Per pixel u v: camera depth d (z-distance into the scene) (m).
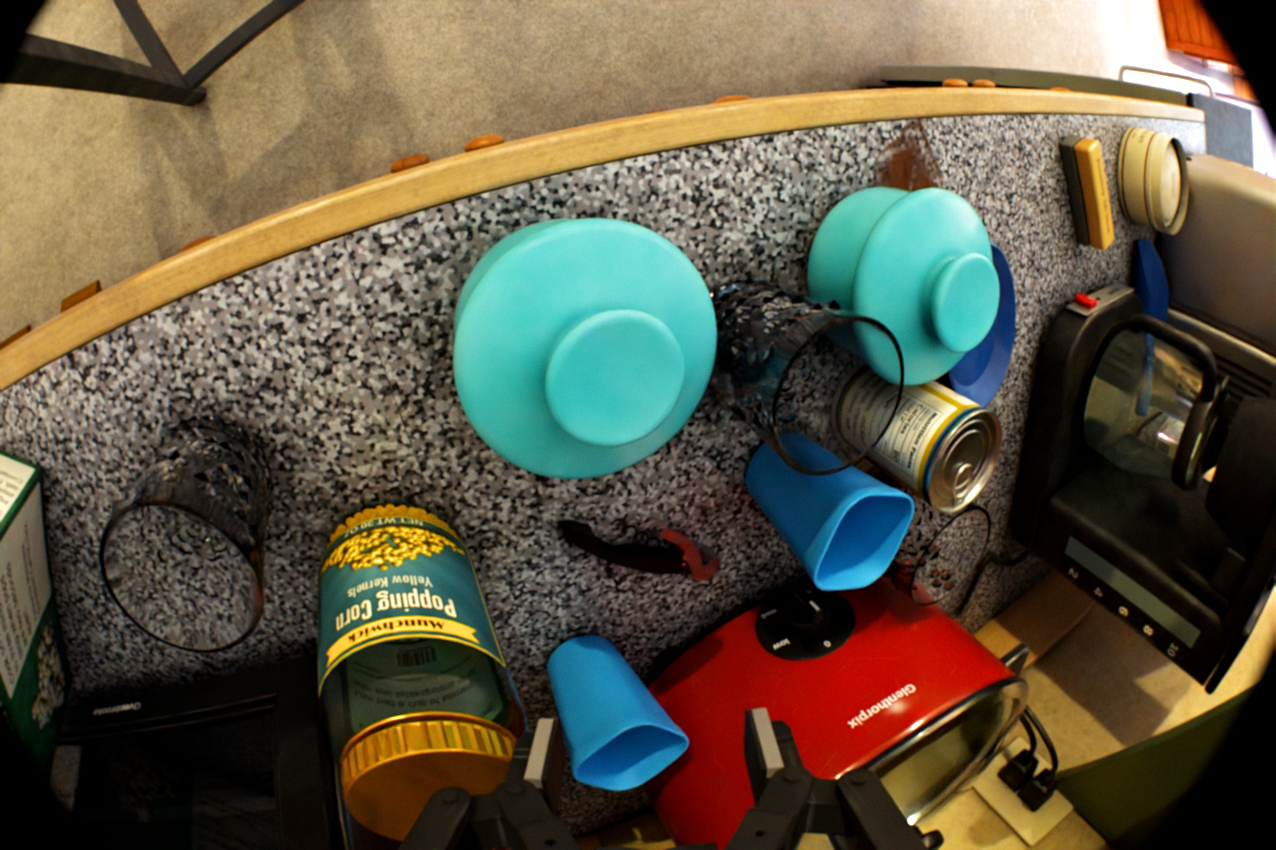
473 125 1.098
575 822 0.521
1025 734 0.526
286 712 0.283
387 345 0.305
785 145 0.341
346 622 0.245
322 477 0.316
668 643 0.455
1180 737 0.283
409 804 0.197
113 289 0.238
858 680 0.365
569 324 0.253
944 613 0.437
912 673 0.359
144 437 0.269
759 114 0.328
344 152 1.029
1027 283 0.465
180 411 0.273
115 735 0.257
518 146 0.292
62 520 0.258
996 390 0.466
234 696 0.293
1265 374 0.416
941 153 0.383
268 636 0.336
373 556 0.282
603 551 0.382
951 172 0.392
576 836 0.535
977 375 0.468
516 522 0.369
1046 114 0.410
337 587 0.270
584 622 0.417
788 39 1.238
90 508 0.265
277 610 0.333
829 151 0.352
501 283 0.246
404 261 0.294
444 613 0.256
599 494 0.382
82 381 0.243
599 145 0.305
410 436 0.327
